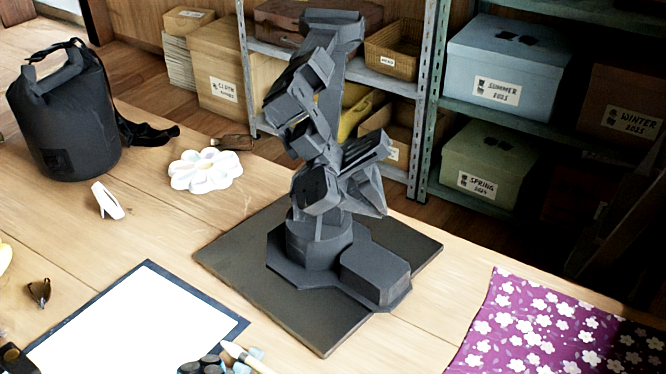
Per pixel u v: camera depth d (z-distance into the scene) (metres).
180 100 3.032
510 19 2.058
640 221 1.349
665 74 1.634
